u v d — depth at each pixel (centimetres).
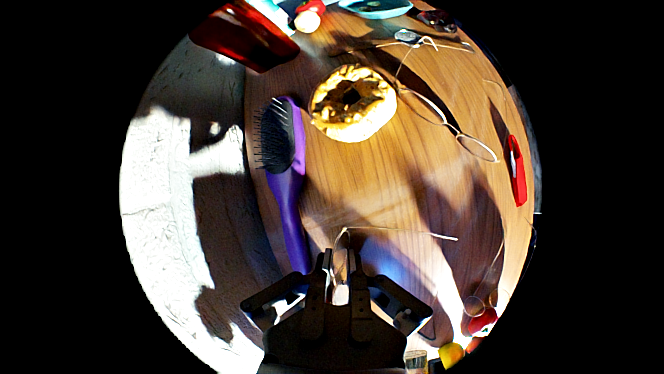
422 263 12.5
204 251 11.4
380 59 11.6
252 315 5.8
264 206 19.6
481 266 8.9
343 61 13.2
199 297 7.8
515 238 6.0
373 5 8.3
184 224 9.8
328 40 13.3
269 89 17.7
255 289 15.9
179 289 5.9
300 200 17.1
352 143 14.2
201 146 13.6
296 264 16.3
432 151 11.3
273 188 16.4
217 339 6.0
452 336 9.1
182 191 10.4
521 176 5.1
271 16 9.2
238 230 17.4
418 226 12.5
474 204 9.8
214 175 15.4
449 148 10.5
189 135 11.6
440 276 11.5
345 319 6.3
